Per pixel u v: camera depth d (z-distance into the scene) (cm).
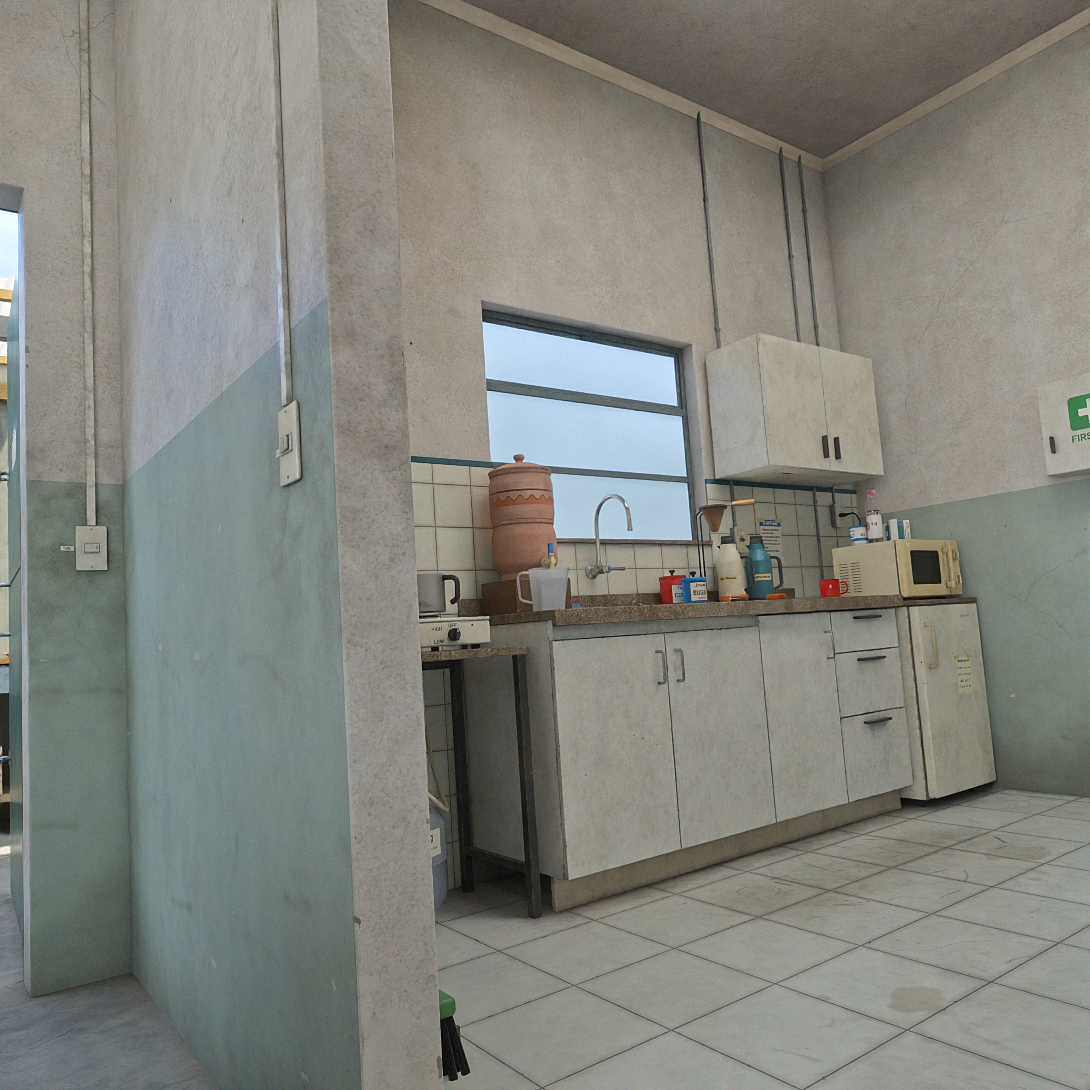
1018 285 379.9
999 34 367.1
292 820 133.2
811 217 451.4
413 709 123.1
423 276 307.0
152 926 209.3
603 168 366.0
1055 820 322.1
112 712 232.8
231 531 159.1
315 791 125.7
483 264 323.1
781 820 305.7
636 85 382.1
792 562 407.8
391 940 117.1
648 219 378.6
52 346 234.7
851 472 389.4
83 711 228.8
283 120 137.6
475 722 290.6
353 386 123.5
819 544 420.3
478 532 307.0
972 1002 177.8
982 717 378.1
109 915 226.8
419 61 316.9
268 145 143.4
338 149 126.5
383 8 134.0
